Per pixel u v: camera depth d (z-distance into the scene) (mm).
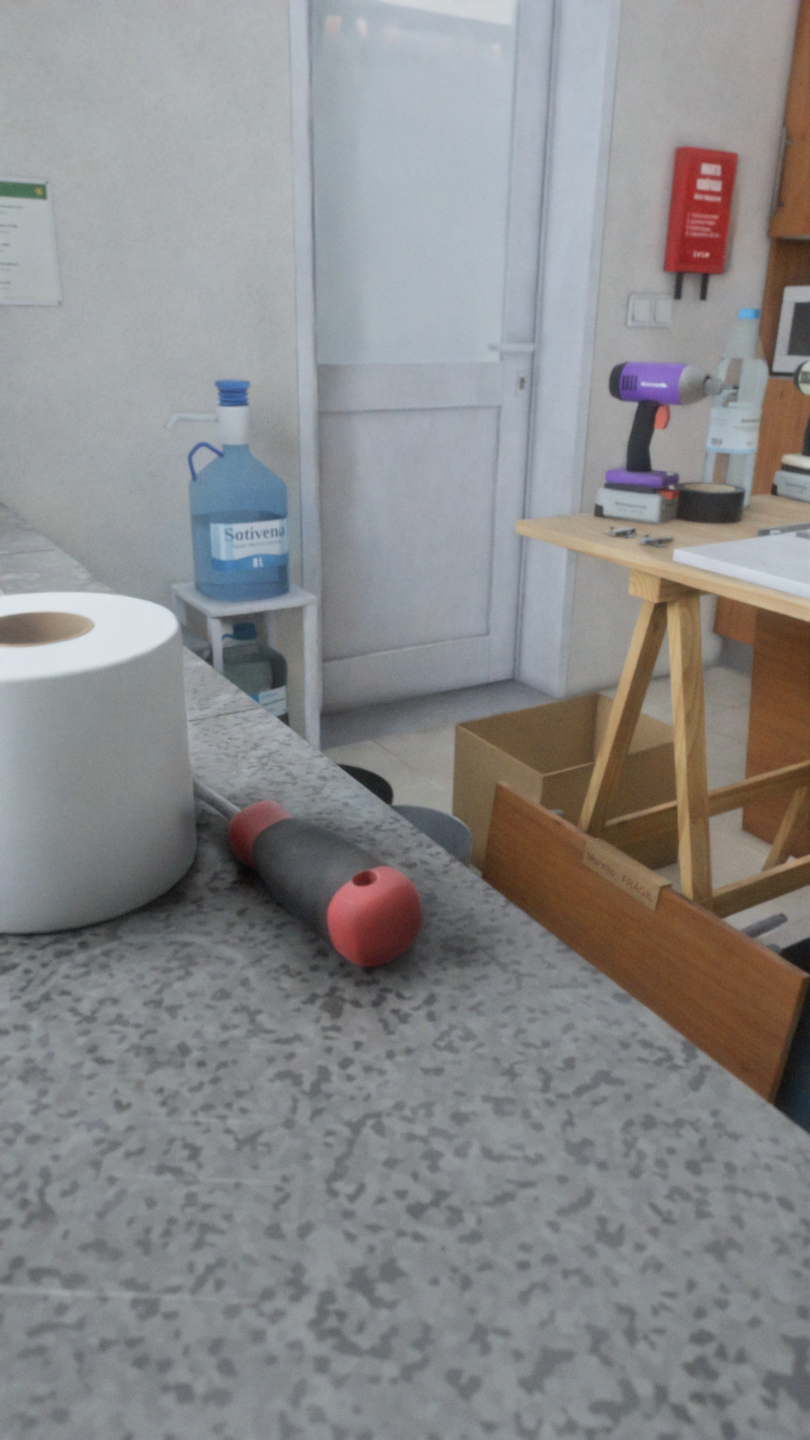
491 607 3159
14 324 2029
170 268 2145
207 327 2226
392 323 2687
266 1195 257
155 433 2245
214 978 339
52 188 1984
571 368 2812
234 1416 205
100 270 2077
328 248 2531
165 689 364
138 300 2134
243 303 2249
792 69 2793
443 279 2721
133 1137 274
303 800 463
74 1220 249
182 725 383
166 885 385
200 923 370
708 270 2837
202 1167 265
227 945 357
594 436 2883
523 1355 218
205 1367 215
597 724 2361
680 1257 242
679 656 1454
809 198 2821
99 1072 297
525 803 1825
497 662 3245
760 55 2738
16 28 1867
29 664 335
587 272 2691
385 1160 268
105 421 2182
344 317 2613
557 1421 205
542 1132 278
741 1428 205
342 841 365
